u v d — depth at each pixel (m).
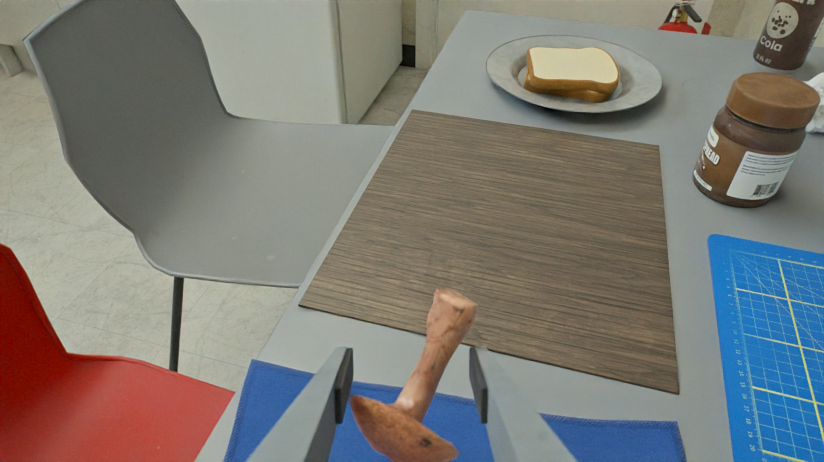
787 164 0.521
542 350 0.423
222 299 1.428
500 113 0.698
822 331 0.436
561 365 0.412
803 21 0.726
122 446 0.654
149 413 0.678
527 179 0.588
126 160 0.885
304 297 0.462
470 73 0.782
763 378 0.404
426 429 0.157
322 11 1.622
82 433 0.663
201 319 1.379
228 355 1.298
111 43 0.865
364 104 2.048
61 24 0.768
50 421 0.662
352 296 0.463
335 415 0.156
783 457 0.359
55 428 0.660
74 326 1.361
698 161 0.573
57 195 1.754
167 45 0.986
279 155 1.115
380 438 0.168
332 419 0.152
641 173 0.597
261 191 1.040
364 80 2.000
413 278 0.479
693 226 0.536
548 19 0.936
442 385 0.403
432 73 0.782
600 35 0.885
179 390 0.694
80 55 0.798
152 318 1.381
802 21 0.726
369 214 0.544
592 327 0.439
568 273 0.484
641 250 0.506
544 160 0.615
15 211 1.694
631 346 0.426
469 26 0.912
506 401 0.140
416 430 0.158
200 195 1.009
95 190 0.791
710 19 2.002
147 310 1.400
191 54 1.044
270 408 0.385
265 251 0.901
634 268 0.489
